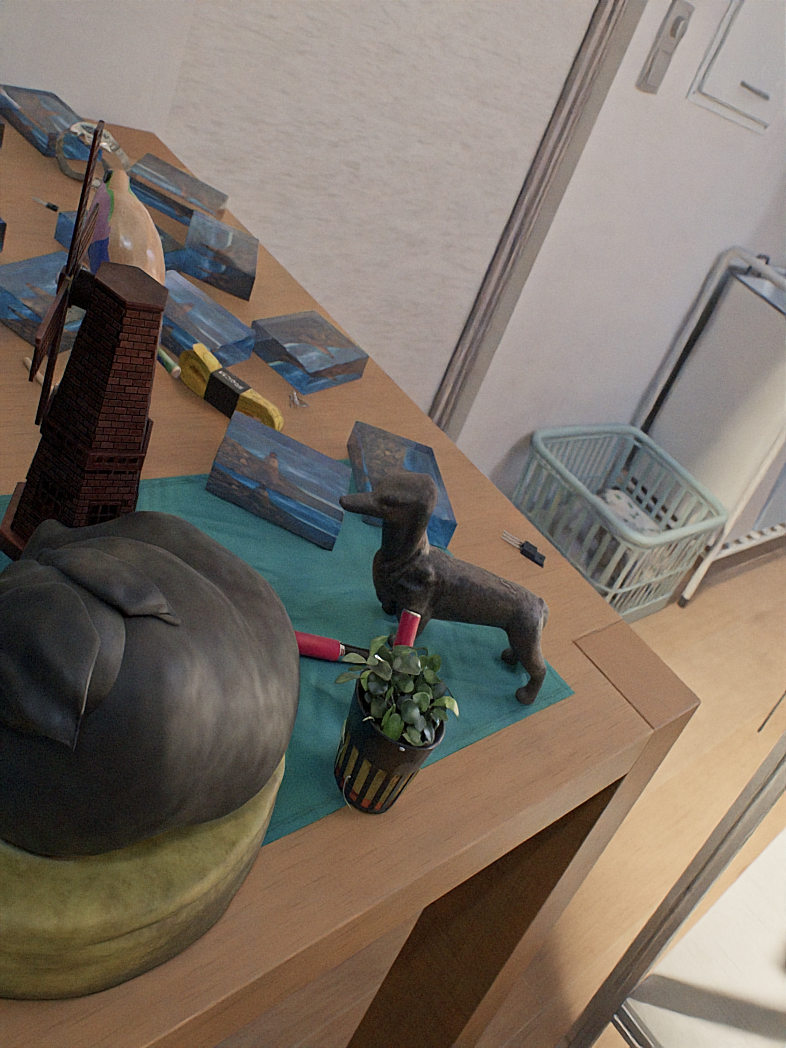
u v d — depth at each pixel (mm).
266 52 1400
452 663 662
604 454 2754
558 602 790
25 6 1064
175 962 415
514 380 2242
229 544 650
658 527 2674
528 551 821
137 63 1188
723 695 2501
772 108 2308
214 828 421
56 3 1084
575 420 2580
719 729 2368
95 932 367
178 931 399
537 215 2009
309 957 460
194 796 373
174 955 410
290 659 441
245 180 1503
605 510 2232
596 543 2373
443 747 593
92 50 1142
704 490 2631
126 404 516
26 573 343
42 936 357
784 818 2205
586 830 764
